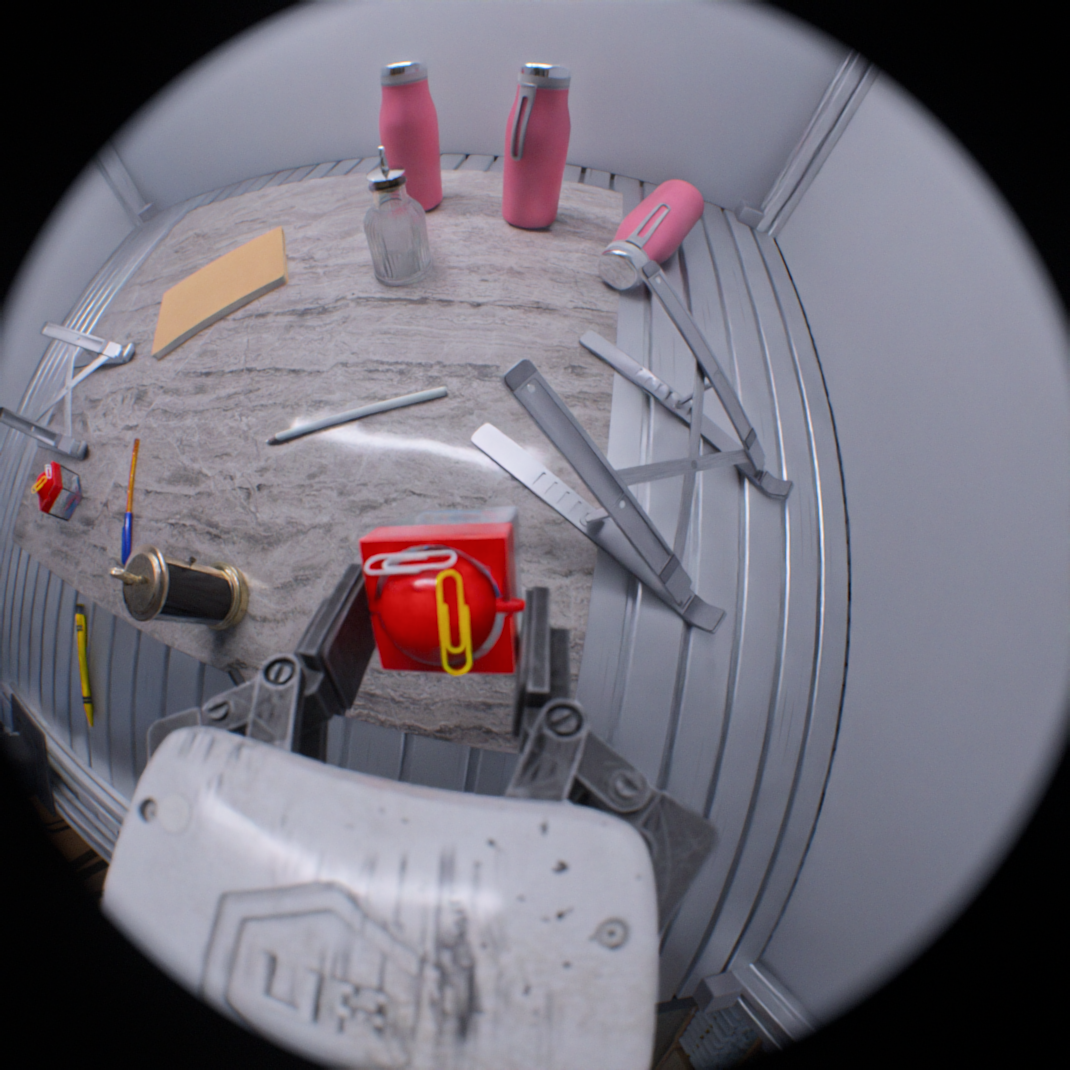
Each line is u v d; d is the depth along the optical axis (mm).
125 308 334
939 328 193
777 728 276
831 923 157
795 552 318
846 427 345
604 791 73
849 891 165
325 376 319
